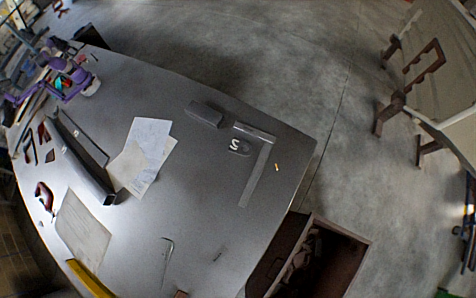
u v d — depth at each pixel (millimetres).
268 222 574
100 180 602
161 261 532
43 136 677
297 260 1031
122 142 669
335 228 808
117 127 692
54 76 868
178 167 635
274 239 1255
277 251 1030
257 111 696
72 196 596
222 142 660
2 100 661
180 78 757
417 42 946
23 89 885
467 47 380
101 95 755
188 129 678
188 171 630
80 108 740
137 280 503
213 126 655
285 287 991
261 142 658
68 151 600
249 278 1192
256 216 581
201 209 590
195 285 507
